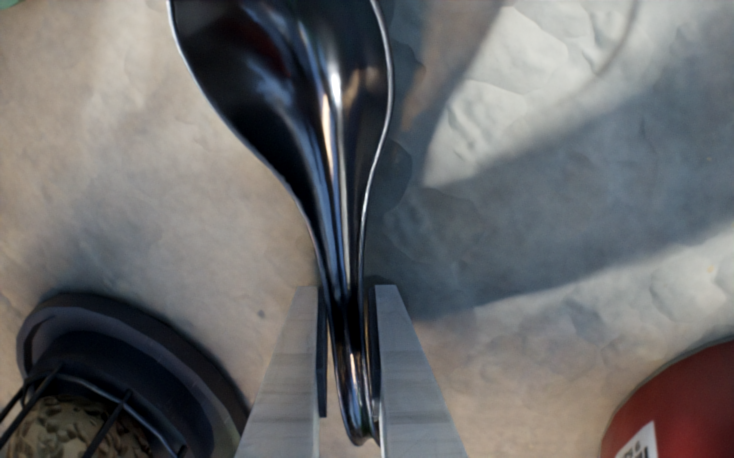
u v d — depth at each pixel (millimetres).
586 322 175
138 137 175
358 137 152
